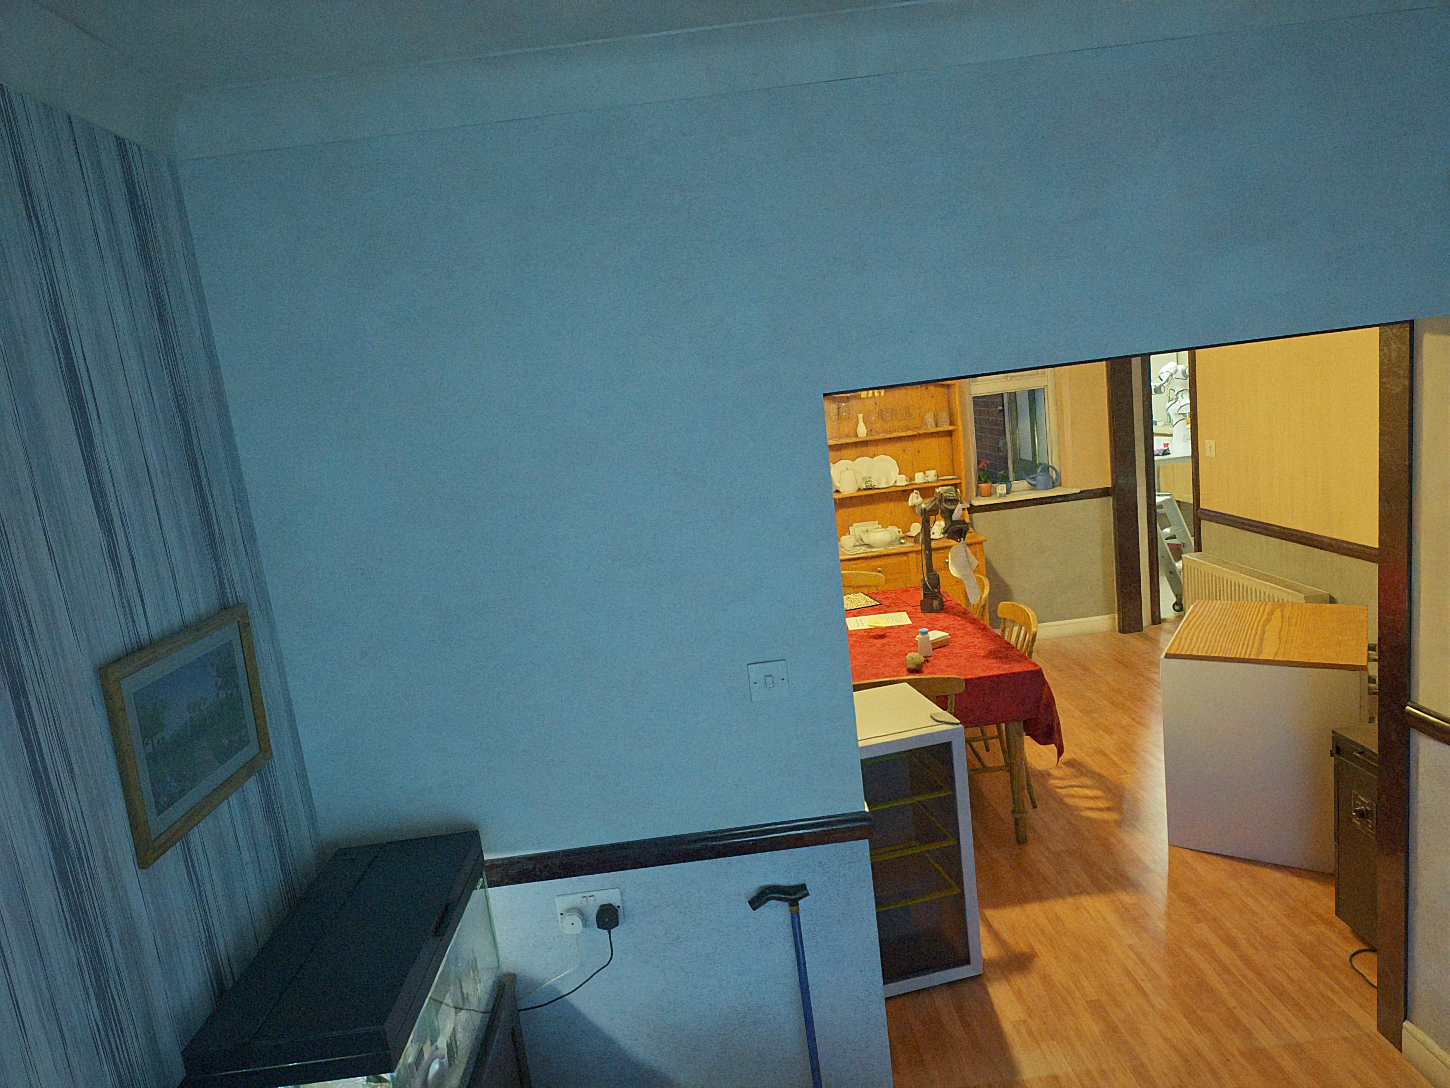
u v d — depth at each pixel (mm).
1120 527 5927
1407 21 1764
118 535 1432
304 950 1556
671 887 2029
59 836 1229
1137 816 3739
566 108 1741
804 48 1718
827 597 1926
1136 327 1849
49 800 1220
